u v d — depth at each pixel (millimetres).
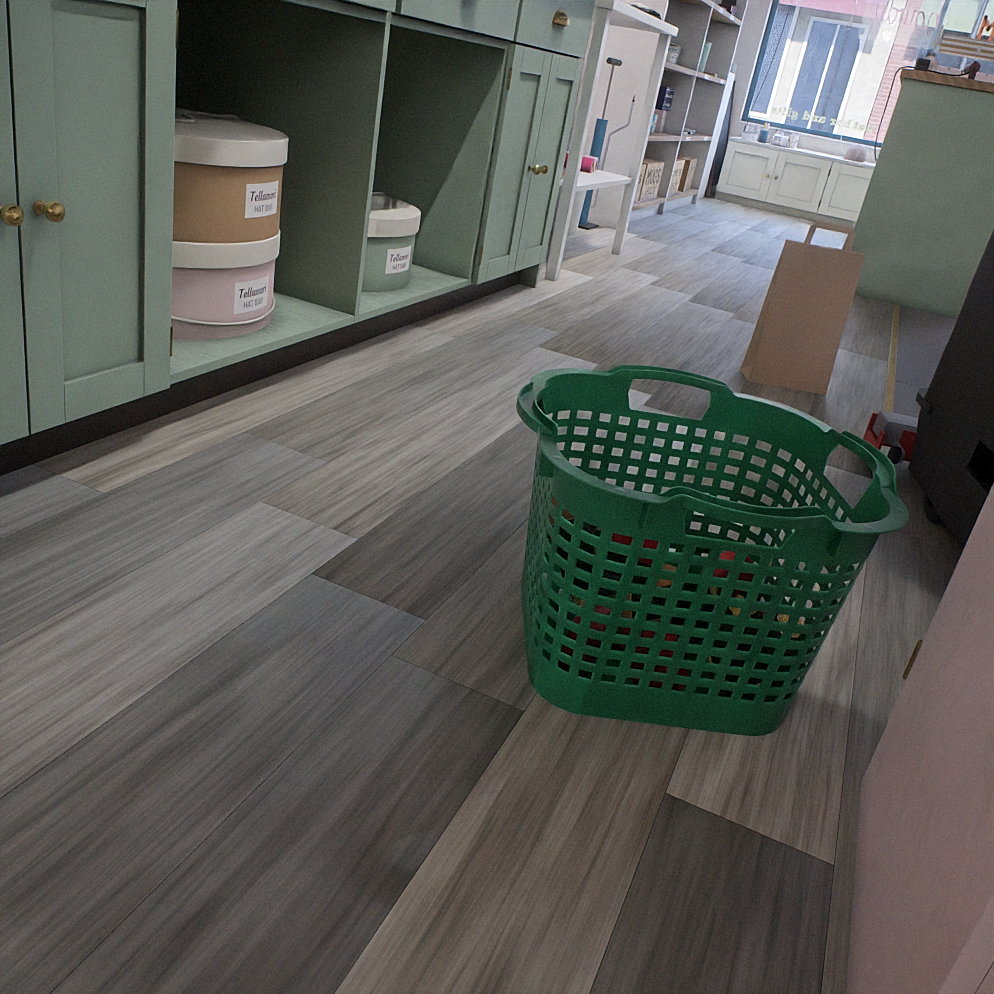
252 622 1125
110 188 1268
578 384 1256
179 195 1578
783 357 2475
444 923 785
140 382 1435
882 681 1250
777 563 1248
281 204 2007
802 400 2424
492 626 1208
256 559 1256
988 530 850
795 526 899
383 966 739
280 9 1856
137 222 1333
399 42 2402
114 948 713
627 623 1003
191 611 1124
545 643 1060
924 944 620
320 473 1531
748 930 833
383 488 1521
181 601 1139
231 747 928
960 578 899
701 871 887
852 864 930
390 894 802
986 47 4960
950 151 3778
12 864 764
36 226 1167
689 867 889
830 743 1105
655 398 2220
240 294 1729
